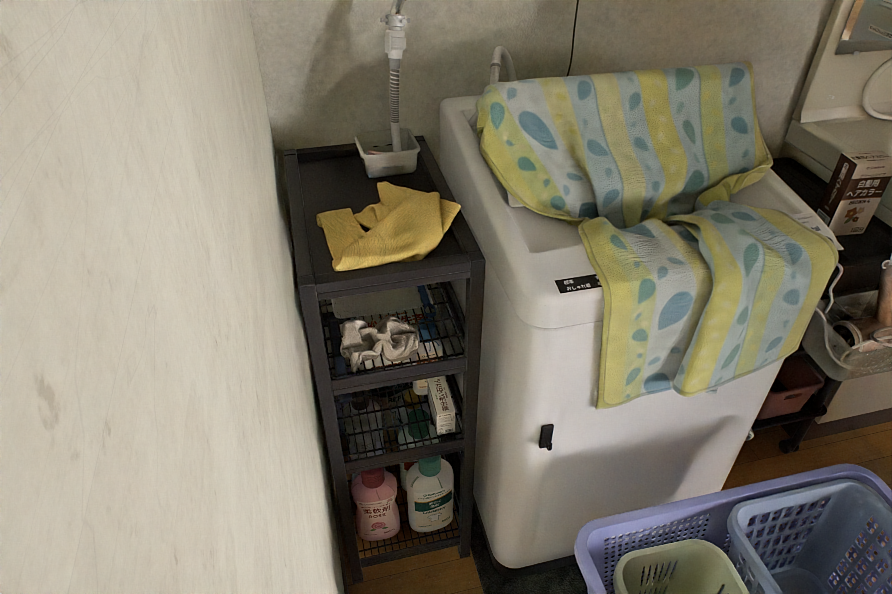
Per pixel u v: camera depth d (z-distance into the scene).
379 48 1.240
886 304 1.228
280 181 1.363
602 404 1.060
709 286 0.948
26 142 0.126
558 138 1.043
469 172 1.101
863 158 1.260
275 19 1.161
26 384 0.111
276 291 0.746
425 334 1.220
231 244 0.411
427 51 1.266
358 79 1.267
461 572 1.474
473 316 1.016
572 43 1.307
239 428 0.330
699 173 1.085
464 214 1.190
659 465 1.259
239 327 0.389
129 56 0.220
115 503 0.144
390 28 1.104
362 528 1.421
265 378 0.488
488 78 1.333
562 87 1.030
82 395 0.135
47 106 0.140
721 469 1.333
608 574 1.071
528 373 1.002
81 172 0.155
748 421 1.238
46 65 0.143
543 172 1.024
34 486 0.108
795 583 1.162
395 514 1.422
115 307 0.165
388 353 1.071
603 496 1.281
